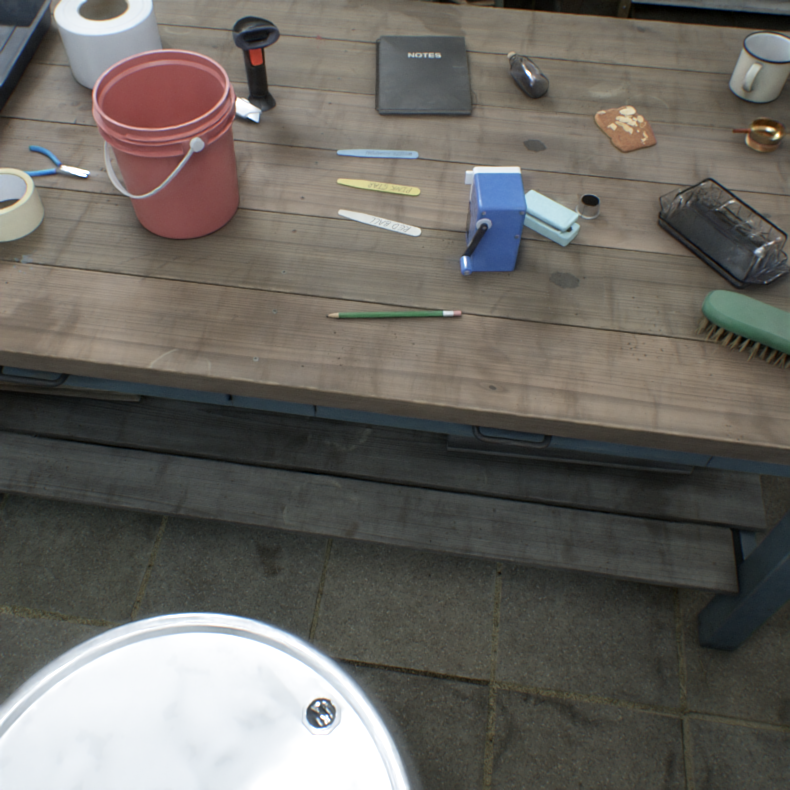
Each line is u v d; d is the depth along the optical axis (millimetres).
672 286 1127
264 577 1705
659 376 1036
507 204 1052
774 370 1042
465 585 1697
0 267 1143
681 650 1620
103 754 845
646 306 1105
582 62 1445
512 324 1086
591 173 1267
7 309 1097
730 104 1375
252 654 907
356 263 1150
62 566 1717
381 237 1181
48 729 859
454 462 1597
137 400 1670
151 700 877
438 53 1438
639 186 1250
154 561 1726
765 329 1018
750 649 1621
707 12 3013
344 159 1284
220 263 1149
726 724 1539
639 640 1631
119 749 848
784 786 1476
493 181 1079
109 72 1084
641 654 1615
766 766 1495
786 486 1840
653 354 1057
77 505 1802
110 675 893
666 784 1476
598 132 1327
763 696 1568
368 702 859
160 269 1141
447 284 1127
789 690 1575
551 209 1170
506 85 1403
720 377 1035
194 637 918
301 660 900
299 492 1556
